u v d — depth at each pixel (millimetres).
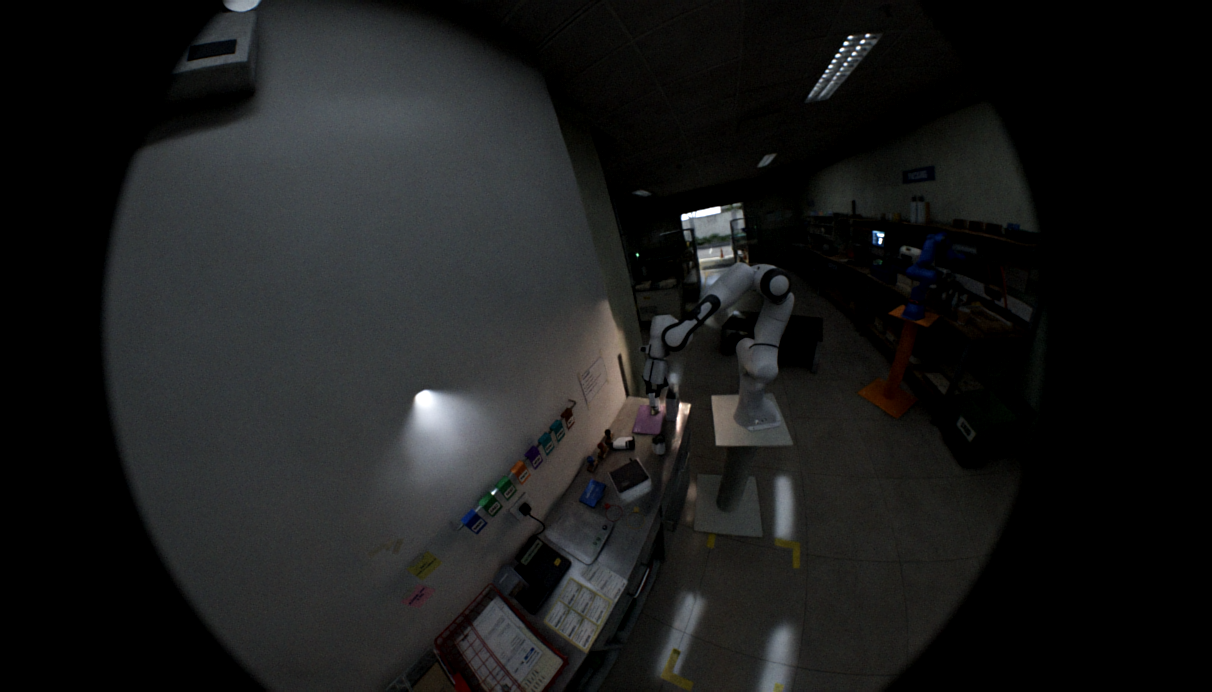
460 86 460
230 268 149
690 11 491
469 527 442
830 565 509
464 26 413
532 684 215
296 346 247
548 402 772
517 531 614
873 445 871
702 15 506
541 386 748
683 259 4922
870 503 614
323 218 273
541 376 749
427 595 339
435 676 197
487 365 586
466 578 439
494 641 320
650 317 4249
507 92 601
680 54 797
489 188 583
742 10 425
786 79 884
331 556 214
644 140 2056
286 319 233
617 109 1367
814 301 3041
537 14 488
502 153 610
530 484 680
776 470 1176
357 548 261
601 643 347
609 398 1128
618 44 720
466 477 504
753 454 849
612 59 830
